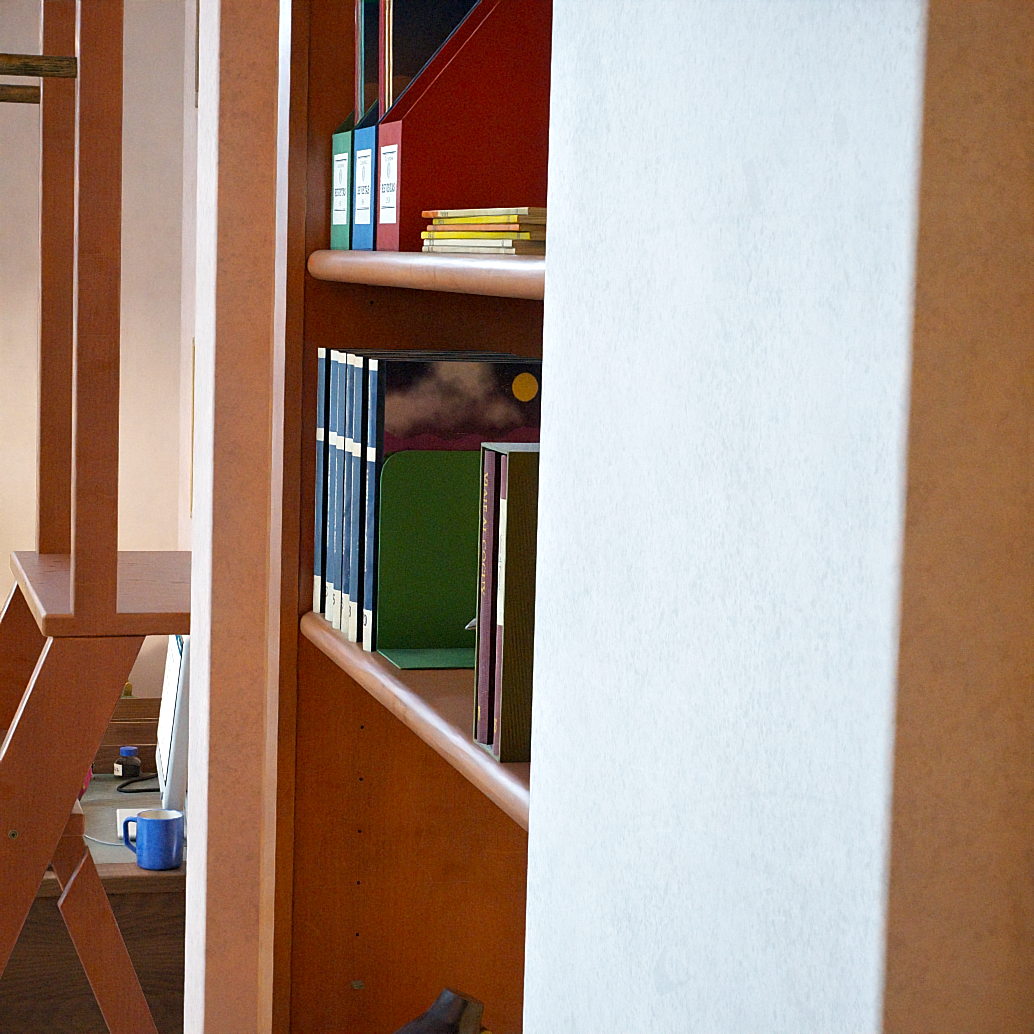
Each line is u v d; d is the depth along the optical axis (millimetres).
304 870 2377
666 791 1038
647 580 1063
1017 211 810
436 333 2354
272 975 2374
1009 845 833
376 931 2401
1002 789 830
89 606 2550
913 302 804
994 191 807
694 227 1005
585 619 1153
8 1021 4387
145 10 6018
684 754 1016
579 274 1163
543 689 1222
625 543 1093
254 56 2325
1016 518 821
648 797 1061
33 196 5998
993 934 835
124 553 3054
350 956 2397
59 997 4405
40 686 2546
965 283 808
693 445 1005
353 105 2311
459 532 2120
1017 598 824
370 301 2335
